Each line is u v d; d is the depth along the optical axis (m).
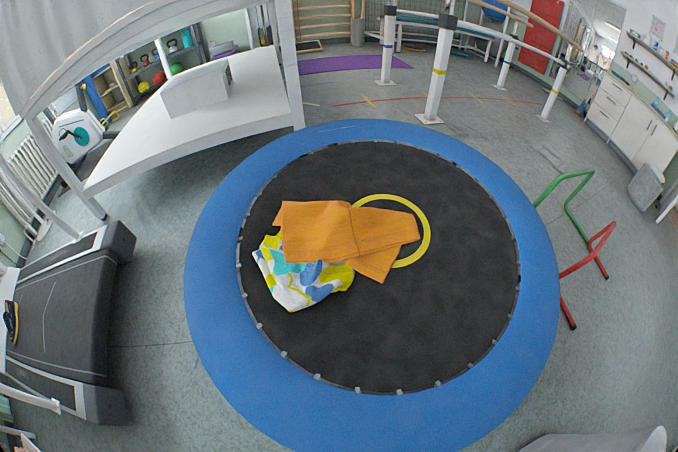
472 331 0.371
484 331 0.367
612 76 0.951
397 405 0.292
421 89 1.552
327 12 2.348
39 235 0.761
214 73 0.853
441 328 0.382
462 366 0.333
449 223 0.526
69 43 0.207
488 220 0.528
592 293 0.540
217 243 0.488
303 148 0.691
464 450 0.342
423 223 0.528
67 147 1.014
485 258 0.464
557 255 0.667
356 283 0.446
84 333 0.353
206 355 0.340
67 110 1.156
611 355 0.359
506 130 1.228
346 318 0.404
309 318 0.405
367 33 2.550
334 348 0.371
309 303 0.403
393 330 0.387
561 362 0.427
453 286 0.431
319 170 0.648
